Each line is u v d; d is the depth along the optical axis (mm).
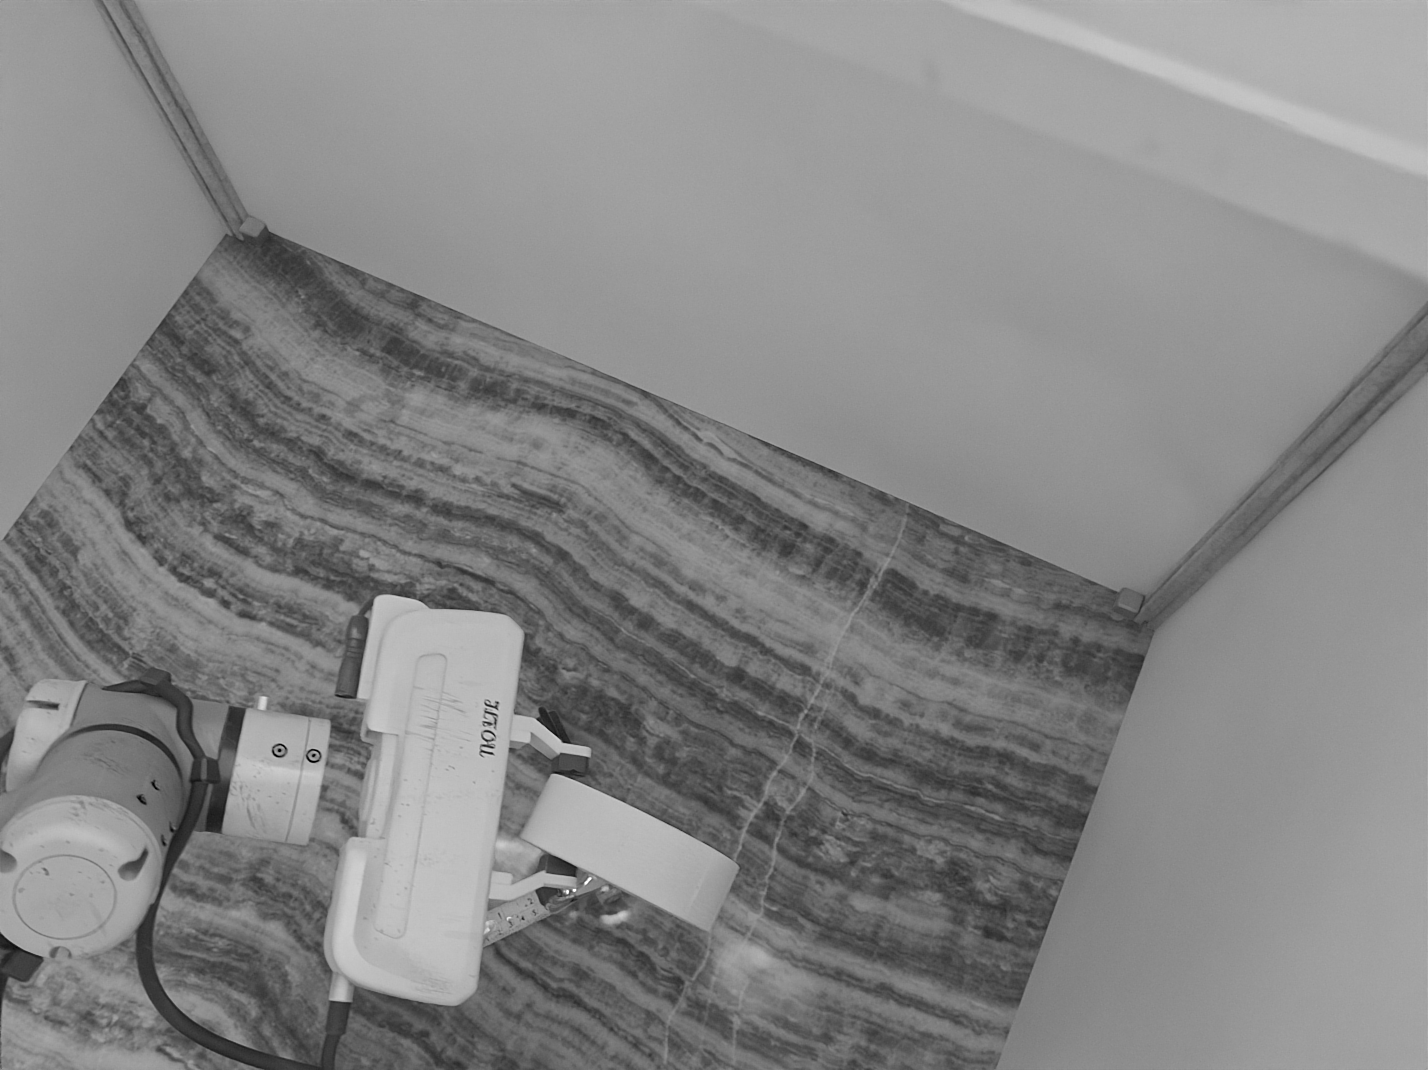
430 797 638
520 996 959
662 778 1022
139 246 1105
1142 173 657
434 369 1160
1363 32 129
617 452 1130
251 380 1155
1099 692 1051
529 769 1024
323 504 1109
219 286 1192
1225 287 703
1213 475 868
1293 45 128
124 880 491
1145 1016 661
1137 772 914
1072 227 717
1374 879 472
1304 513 777
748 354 1010
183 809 593
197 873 991
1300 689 646
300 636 1064
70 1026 948
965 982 965
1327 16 130
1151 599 1033
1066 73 133
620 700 1046
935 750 1032
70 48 940
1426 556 557
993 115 669
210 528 1100
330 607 1074
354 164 1024
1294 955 512
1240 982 556
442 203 1017
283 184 1113
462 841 637
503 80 835
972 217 748
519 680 1051
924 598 1080
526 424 1140
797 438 1101
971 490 1042
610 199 903
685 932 977
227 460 1125
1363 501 676
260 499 1111
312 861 995
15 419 1049
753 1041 948
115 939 497
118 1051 941
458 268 1105
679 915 634
